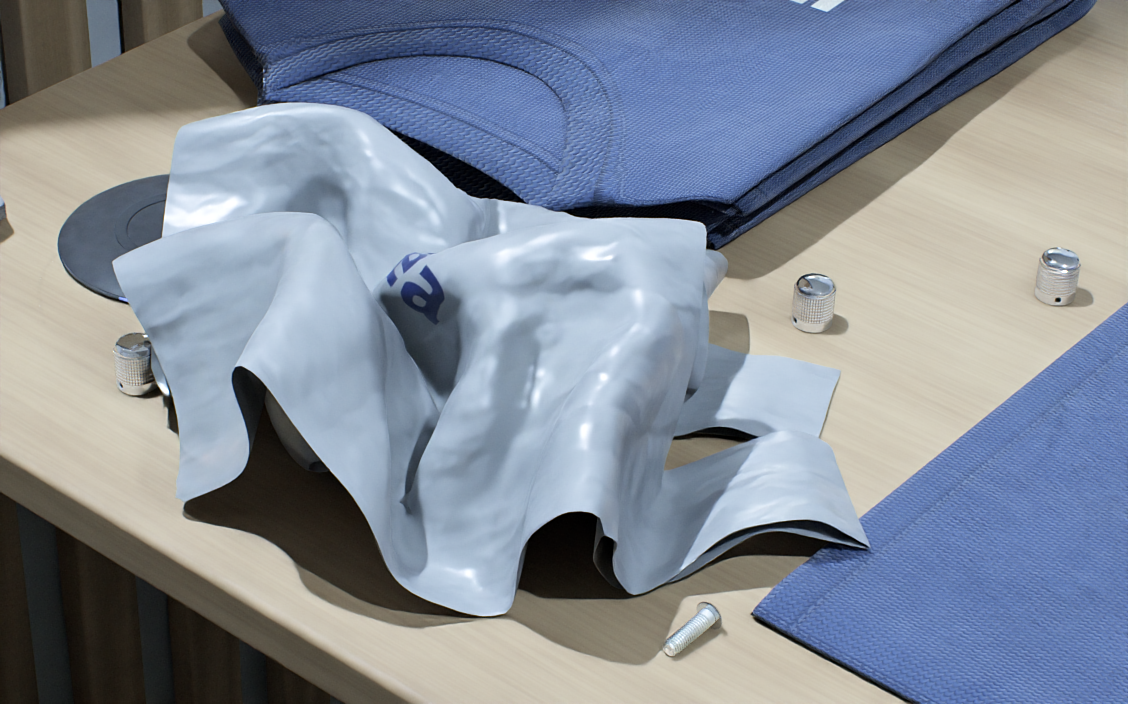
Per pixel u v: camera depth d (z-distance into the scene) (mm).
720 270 958
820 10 1135
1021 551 870
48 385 942
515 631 836
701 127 1049
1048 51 1186
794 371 957
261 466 905
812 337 983
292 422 810
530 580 857
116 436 918
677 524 876
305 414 814
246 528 876
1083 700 809
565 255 855
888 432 933
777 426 926
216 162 943
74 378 947
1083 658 826
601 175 1024
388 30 1115
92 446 912
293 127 944
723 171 1011
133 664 1478
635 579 853
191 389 891
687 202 1031
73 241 1015
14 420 924
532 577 859
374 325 847
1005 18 1153
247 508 885
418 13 1126
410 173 937
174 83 1136
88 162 1077
